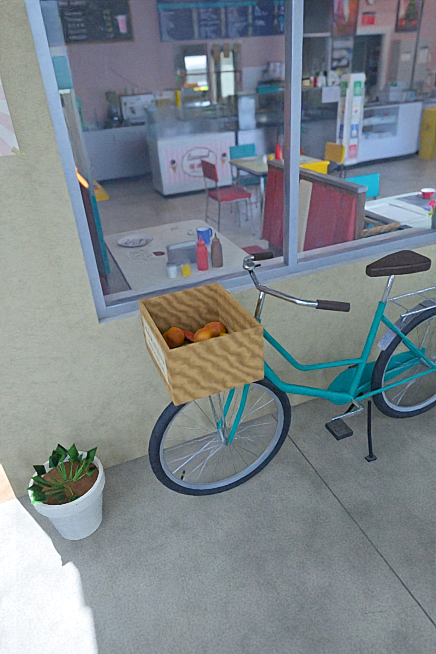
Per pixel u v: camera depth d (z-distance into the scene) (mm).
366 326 2473
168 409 1717
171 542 1854
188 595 1663
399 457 2163
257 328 1458
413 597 1604
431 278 2496
